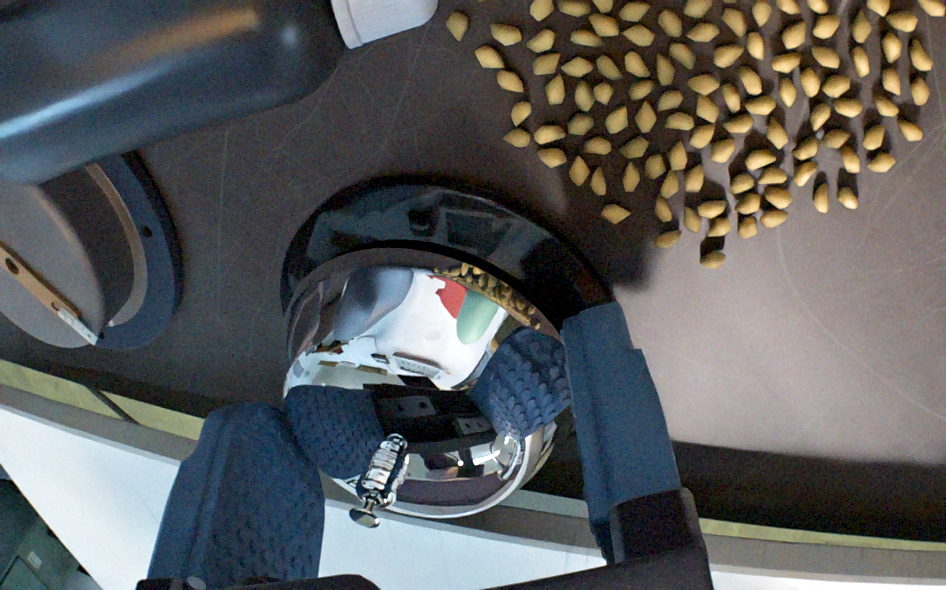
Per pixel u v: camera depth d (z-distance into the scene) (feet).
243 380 0.667
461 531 0.598
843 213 0.399
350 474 0.471
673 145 0.405
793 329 0.466
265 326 0.606
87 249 0.507
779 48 0.347
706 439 0.559
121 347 0.664
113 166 0.505
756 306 0.463
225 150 0.490
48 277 0.533
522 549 0.590
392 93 0.430
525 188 0.452
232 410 0.453
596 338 0.377
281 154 0.481
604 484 0.311
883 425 0.500
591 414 0.344
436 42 0.400
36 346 0.755
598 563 0.577
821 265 0.428
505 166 0.445
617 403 0.339
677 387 0.530
